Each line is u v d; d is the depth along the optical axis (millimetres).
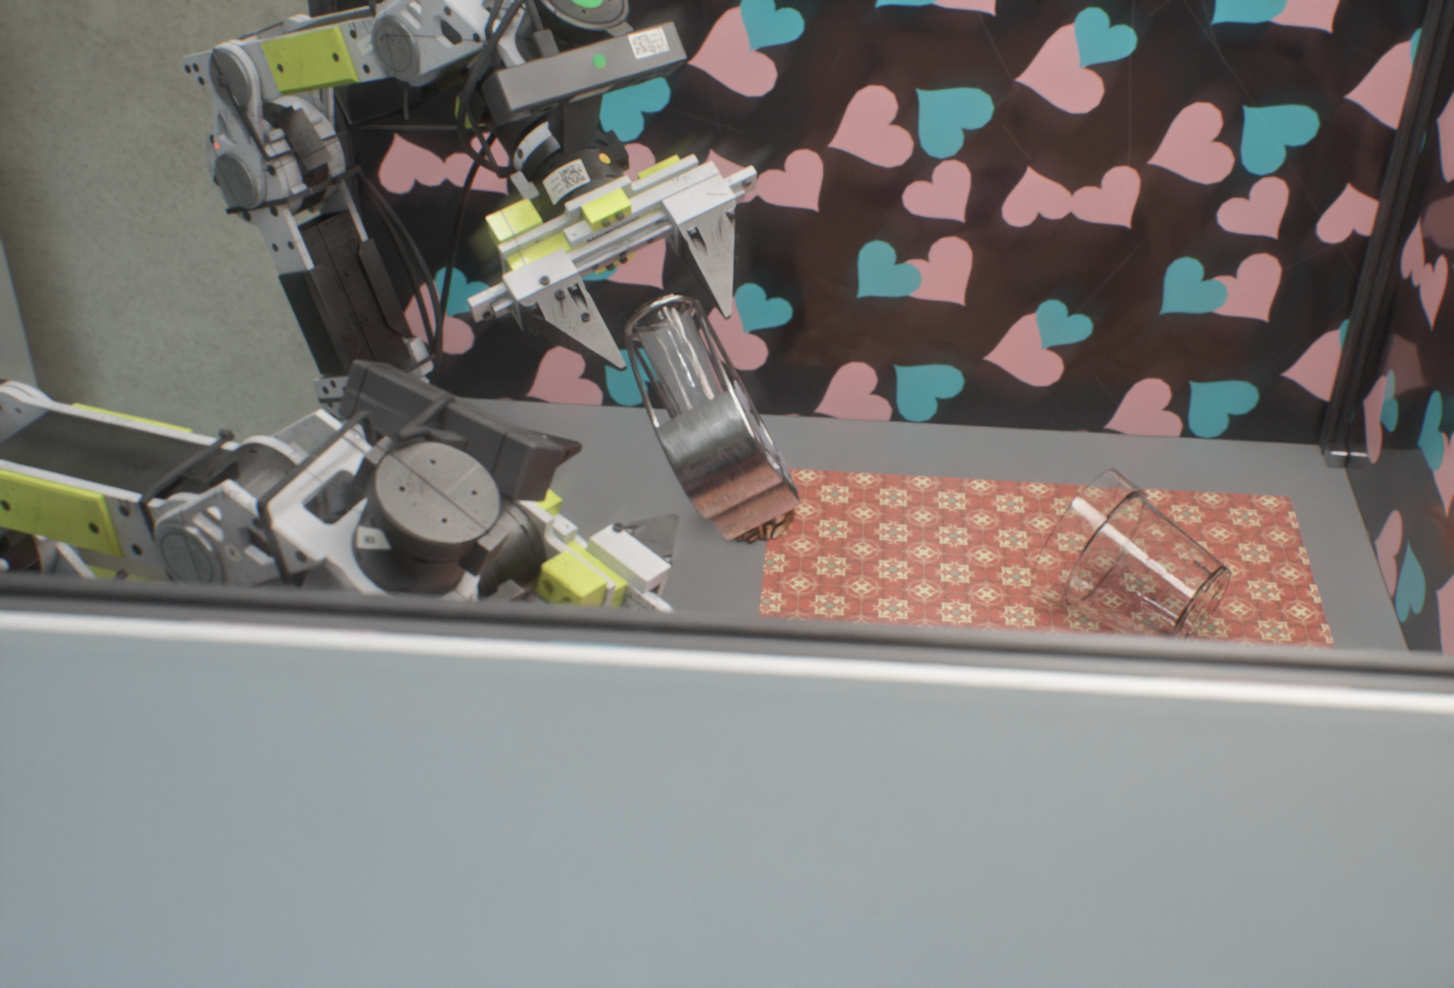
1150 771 554
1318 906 585
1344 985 607
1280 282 1710
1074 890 587
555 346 1790
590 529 1660
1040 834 572
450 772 569
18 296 2942
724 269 1147
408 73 1184
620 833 581
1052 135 1634
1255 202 1663
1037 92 1611
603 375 1808
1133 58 1588
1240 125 1620
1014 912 594
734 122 1642
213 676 550
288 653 543
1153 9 1562
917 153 1651
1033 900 590
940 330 1759
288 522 863
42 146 2779
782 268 1727
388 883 601
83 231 2861
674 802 572
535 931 611
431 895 603
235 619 547
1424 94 1579
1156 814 565
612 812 576
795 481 1731
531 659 540
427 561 844
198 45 2661
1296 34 1568
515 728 556
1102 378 1782
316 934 617
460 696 550
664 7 1582
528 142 1159
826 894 593
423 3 1150
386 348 1422
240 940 621
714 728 552
